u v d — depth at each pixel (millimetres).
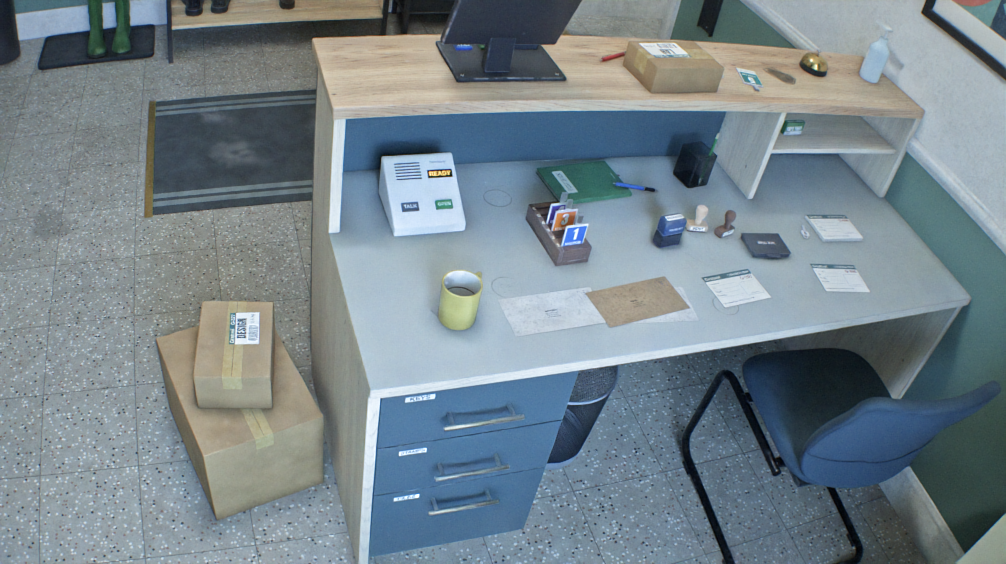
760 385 2098
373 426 1633
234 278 2741
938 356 2227
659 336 1760
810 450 1840
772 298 1918
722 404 2663
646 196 2143
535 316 1745
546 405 1764
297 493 2180
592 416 2392
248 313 2060
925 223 2231
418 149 2044
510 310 1747
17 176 2964
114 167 3090
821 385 2122
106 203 2924
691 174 2180
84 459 2118
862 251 2138
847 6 2402
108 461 2132
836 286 1996
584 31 4653
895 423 1652
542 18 1692
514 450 1851
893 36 2235
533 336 1702
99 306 2544
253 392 1953
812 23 2581
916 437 1761
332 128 1663
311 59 3931
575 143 2183
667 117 2213
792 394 2080
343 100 1638
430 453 1759
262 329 2030
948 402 1650
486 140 2088
